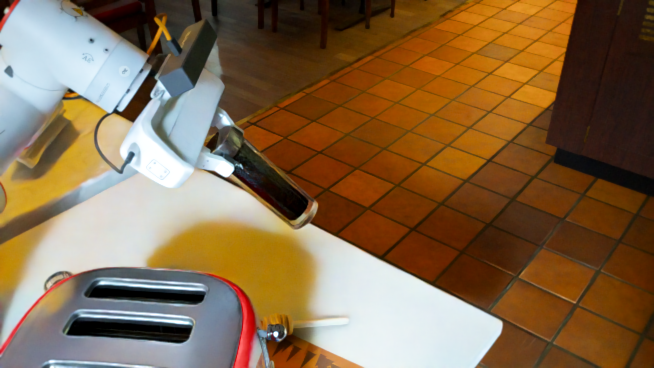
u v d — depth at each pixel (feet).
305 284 3.323
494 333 3.058
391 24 13.400
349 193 8.275
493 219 7.826
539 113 10.107
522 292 6.761
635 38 7.360
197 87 2.546
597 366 5.956
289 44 12.485
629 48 7.451
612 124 7.941
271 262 3.466
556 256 7.244
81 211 3.851
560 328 6.348
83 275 2.423
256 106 10.302
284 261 3.473
